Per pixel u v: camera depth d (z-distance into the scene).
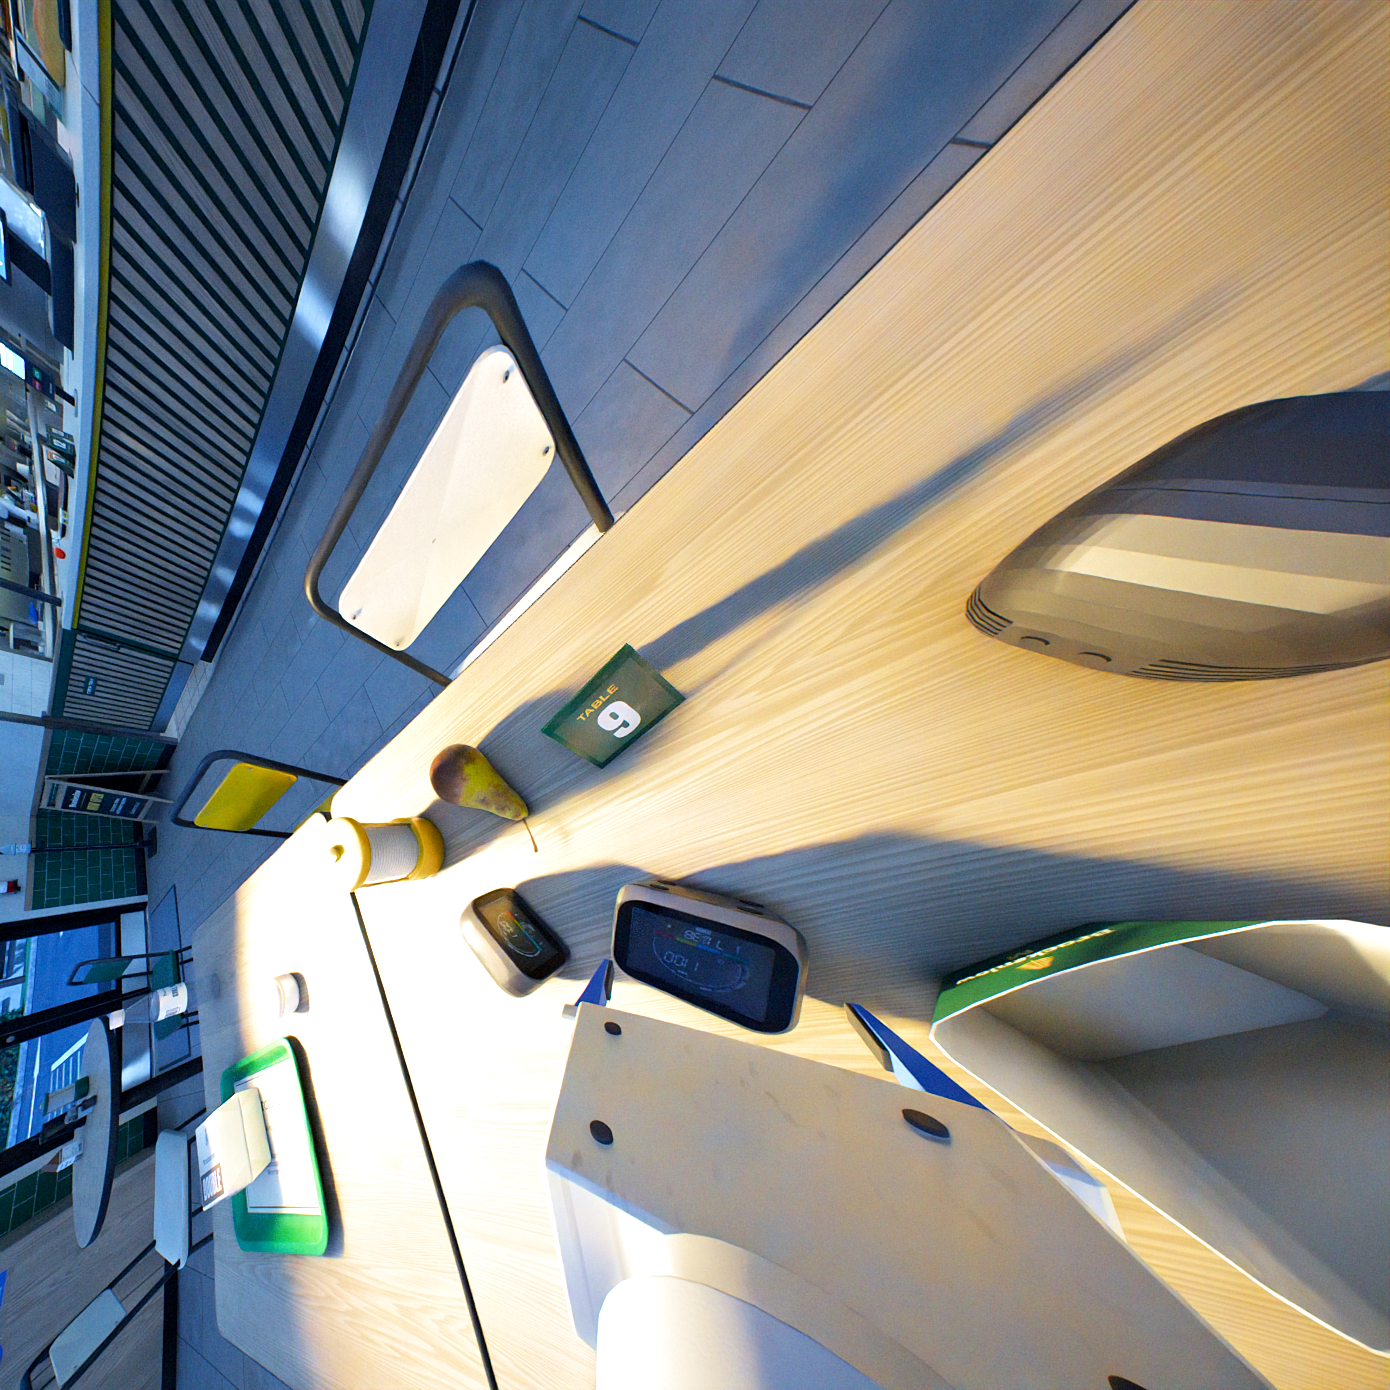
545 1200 0.374
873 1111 0.124
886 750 0.246
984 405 0.240
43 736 3.210
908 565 0.248
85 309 1.643
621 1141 0.119
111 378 1.799
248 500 2.302
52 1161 1.780
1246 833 0.196
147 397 1.867
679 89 1.048
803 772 0.266
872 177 0.821
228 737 2.896
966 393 0.244
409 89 1.598
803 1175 0.109
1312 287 0.204
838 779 0.257
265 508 2.404
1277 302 0.206
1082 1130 0.171
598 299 1.124
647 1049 0.151
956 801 0.232
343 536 1.930
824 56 0.890
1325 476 0.157
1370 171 0.203
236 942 0.888
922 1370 0.079
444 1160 0.453
